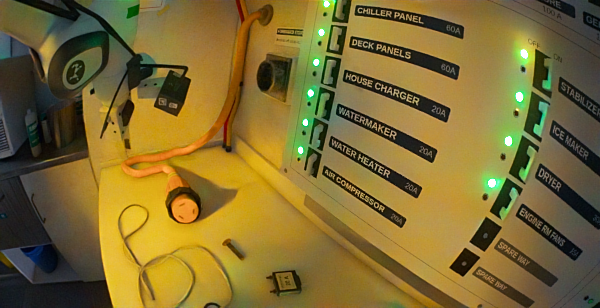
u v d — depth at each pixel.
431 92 0.192
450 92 0.176
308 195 0.358
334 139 0.300
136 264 0.303
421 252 0.219
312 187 0.347
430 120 0.199
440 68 0.178
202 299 0.304
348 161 0.288
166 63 0.617
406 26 0.193
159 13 0.508
